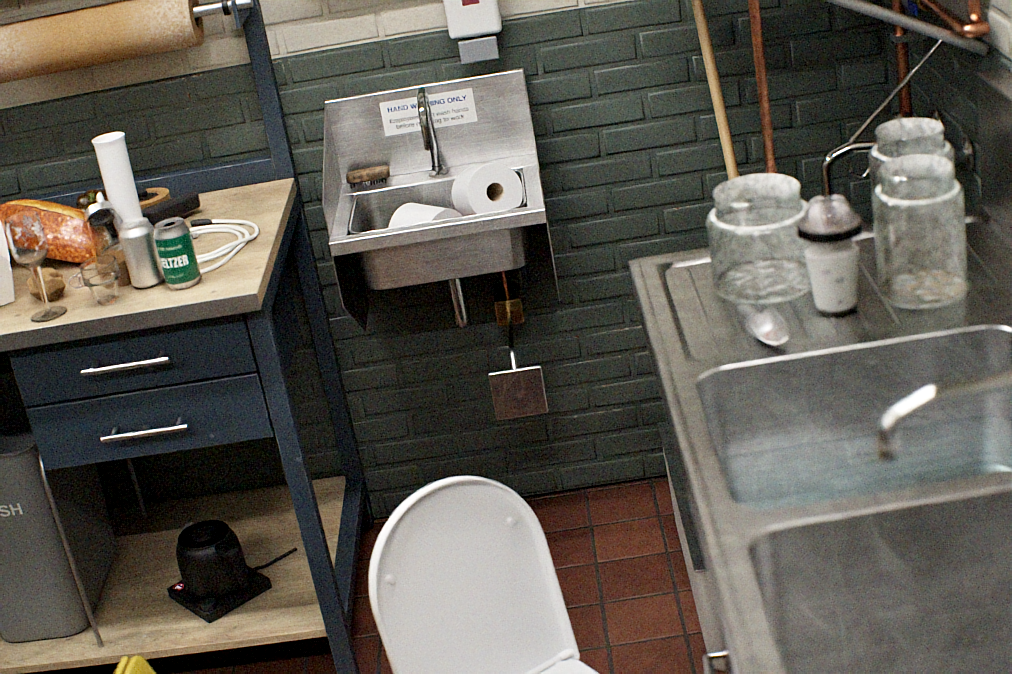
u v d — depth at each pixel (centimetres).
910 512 173.4
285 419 284.7
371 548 358.2
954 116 280.8
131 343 277.7
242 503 358.8
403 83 326.4
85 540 324.2
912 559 175.9
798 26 322.6
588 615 319.3
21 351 278.0
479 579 240.9
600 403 358.8
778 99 329.7
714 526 175.7
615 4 320.6
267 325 276.7
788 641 179.9
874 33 323.4
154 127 329.3
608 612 319.2
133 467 363.7
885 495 175.5
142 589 329.8
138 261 277.9
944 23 251.9
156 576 334.0
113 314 271.4
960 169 281.3
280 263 297.2
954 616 179.2
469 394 357.3
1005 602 178.6
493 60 324.8
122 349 278.2
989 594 178.1
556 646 249.2
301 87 326.8
